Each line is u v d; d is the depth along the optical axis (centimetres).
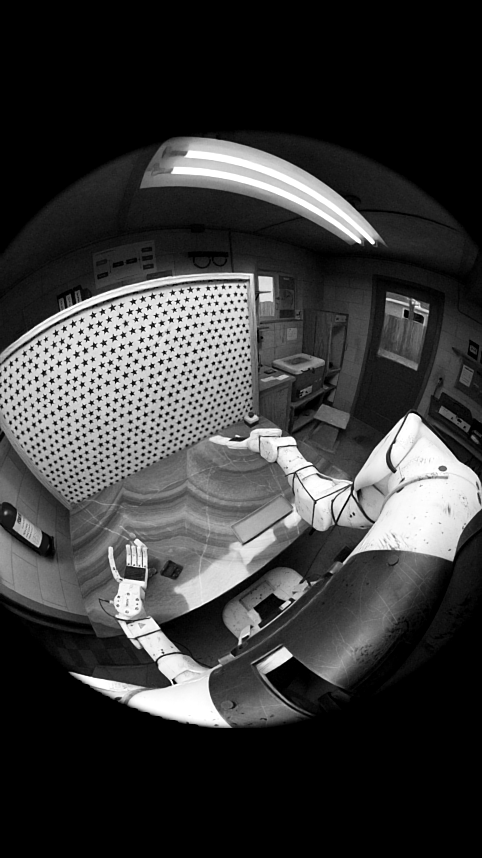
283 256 136.8
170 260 92.0
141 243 71.1
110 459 78.0
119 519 67.9
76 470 66.7
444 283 60.5
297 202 29.9
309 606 6.6
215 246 101.6
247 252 117.9
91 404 61.4
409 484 9.4
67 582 48.8
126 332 57.9
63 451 58.9
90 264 58.9
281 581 77.9
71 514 65.4
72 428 58.9
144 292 53.4
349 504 28.6
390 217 29.0
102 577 44.2
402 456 13.9
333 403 272.7
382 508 12.1
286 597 55.4
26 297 35.6
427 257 48.9
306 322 198.1
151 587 45.7
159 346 69.7
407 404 168.9
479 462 85.5
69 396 53.1
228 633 72.1
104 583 42.3
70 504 67.7
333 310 198.9
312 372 182.0
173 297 61.6
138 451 87.0
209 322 77.6
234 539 62.9
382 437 210.7
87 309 42.6
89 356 52.4
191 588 47.3
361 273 137.8
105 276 71.8
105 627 25.8
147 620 24.7
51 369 42.9
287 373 177.1
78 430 61.3
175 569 48.1
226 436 110.9
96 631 22.1
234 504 75.4
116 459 80.3
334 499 34.2
